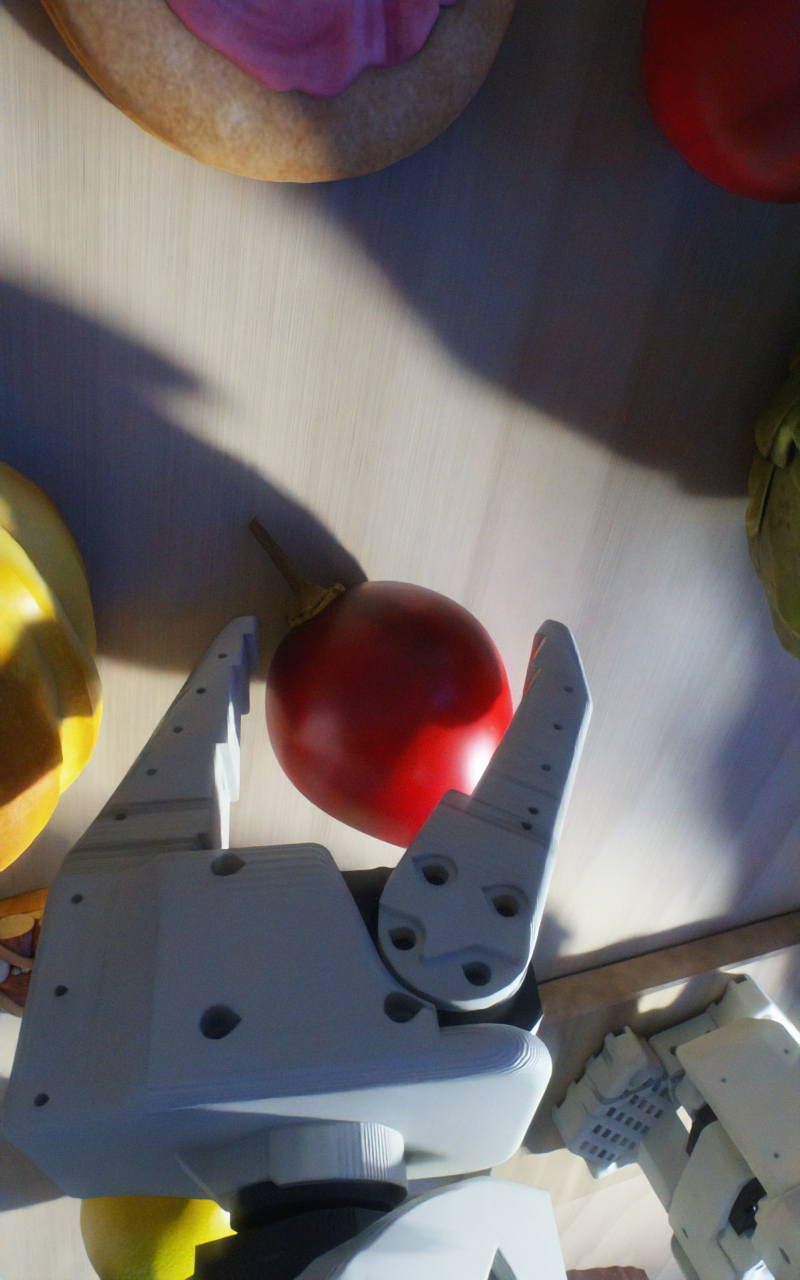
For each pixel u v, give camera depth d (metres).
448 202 0.155
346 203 0.149
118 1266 0.231
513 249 0.164
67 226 0.137
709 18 0.115
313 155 0.130
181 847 0.122
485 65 0.131
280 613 0.190
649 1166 0.342
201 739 0.142
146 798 0.132
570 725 0.146
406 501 0.186
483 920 0.103
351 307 0.159
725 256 0.180
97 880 0.114
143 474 0.163
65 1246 0.299
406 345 0.167
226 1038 0.092
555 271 0.169
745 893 0.331
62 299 0.142
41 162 0.131
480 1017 0.103
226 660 0.158
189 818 0.128
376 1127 0.100
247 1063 0.090
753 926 0.342
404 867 0.108
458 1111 0.099
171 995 0.095
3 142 0.128
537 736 0.144
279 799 0.220
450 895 0.105
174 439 0.161
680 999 0.323
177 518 0.170
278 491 0.174
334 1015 0.094
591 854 0.280
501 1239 0.103
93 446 0.157
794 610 0.166
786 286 0.190
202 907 0.103
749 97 0.117
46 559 0.146
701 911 0.326
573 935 0.303
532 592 0.212
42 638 0.140
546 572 0.210
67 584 0.151
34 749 0.140
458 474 0.187
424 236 0.157
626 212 0.168
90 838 0.124
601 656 0.232
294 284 0.154
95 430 0.155
